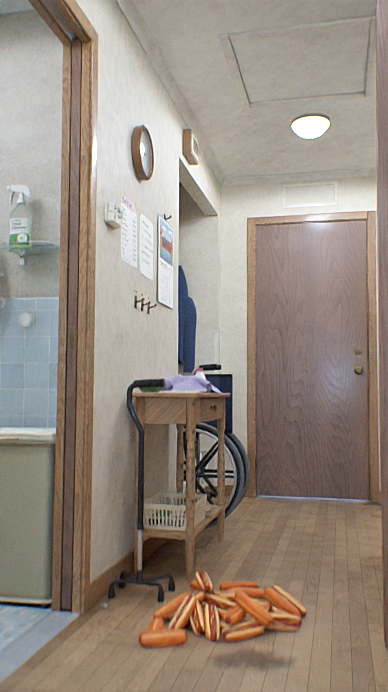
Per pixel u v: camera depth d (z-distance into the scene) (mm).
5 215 2805
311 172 4850
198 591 2247
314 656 1909
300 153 4486
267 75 3387
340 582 2654
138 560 2460
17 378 2736
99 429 2455
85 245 2344
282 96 3622
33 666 1832
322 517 4040
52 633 2071
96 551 2417
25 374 2729
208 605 2135
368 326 4727
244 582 2483
